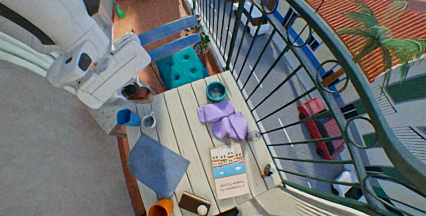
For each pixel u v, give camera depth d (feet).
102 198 2.268
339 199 1.384
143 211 3.306
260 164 1.713
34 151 1.248
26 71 1.399
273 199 2.806
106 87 0.893
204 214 1.344
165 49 2.561
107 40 0.739
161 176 1.629
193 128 1.865
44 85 1.677
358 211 1.159
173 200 1.537
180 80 2.891
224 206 1.528
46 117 1.600
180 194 1.566
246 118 1.931
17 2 0.344
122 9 6.335
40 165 1.260
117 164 3.324
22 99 1.281
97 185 2.313
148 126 1.806
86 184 2.027
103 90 0.884
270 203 2.697
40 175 1.220
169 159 1.708
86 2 0.652
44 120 1.542
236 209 2.469
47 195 1.210
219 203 1.540
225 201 1.549
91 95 0.827
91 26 0.598
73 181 1.741
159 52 2.545
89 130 2.727
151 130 1.838
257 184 1.623
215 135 1.817
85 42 0.583
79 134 2.366
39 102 1.513
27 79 1.390
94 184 2.242
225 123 1.789
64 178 1.570
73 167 1.886
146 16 6.042
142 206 3.356
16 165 1.078
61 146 1.776
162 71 2.975
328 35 1.081
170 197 1.548
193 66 3.029
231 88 2.093
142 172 1.634
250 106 4.118
